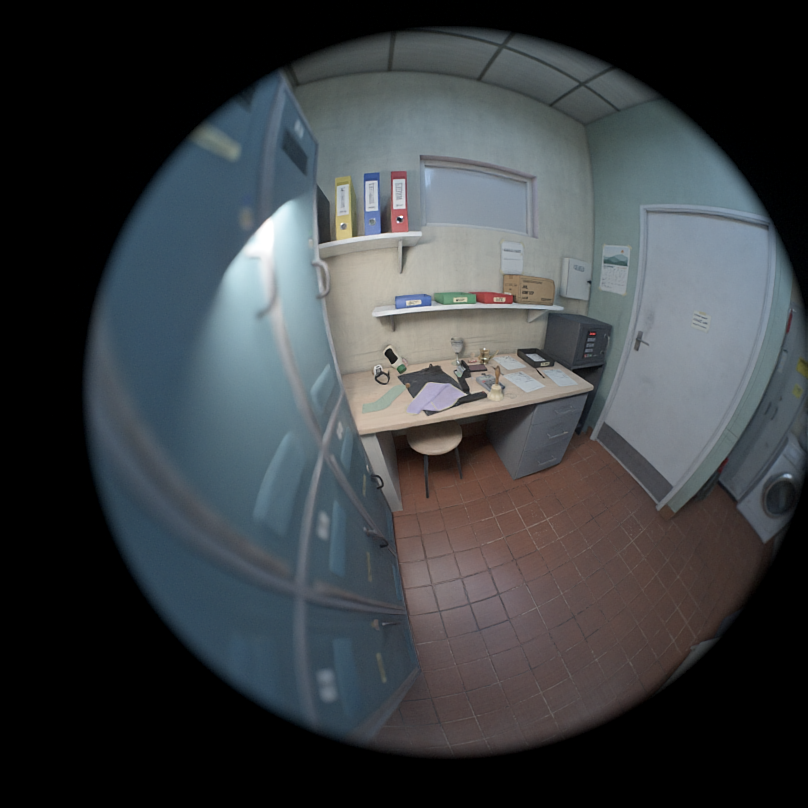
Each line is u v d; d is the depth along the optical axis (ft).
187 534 0.174
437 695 0.828
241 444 0.549
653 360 3.269
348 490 1.704
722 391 1.659
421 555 3.085
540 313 4.053
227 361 0.513
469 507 3.999
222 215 0.302
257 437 0.665
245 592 0.263
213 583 0.171
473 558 3.019
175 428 0.246
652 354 3.270
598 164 2.351
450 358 4.600
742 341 1.102
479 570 2.807
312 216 1.198
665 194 1.397
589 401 5.121
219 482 0.382
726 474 2.303
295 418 1.059
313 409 1.351
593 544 2.838
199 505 0.263
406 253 3.269
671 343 2.727
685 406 2.548
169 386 0.235
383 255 3.181
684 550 1.793
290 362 1.053
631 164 1.605
